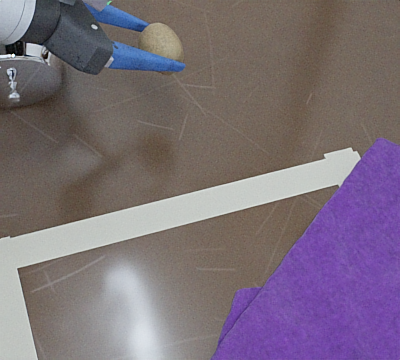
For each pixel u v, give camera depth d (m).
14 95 0.761
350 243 0.756
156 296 0.714
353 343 0.697
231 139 0.819
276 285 0.715
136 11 0.908
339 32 0.918
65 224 0.747
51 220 0.748
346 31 0.920
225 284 0.727
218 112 0.837
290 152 0.816
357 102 0.862
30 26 0.608
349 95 0.866
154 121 0.823
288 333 0.692
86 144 0.800
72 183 0.773
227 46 0.891
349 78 0.880
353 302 0.716
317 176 0.802
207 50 0.885
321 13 0.933
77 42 0.626
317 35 0.912
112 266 0.727
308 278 0.729
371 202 0.785
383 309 0.716
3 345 0.677
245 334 0.680
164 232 0.752
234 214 0.769
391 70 0.892
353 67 0.890
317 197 0.789
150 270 0.728
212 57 0.880
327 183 0.799
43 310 0.698
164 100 0.840
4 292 0.704
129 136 0.810
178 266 0.733
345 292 0.720
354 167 0.801
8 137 0.796
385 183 0.799
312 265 0.737
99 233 0.744
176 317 0.705
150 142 0.808
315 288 0.725
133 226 0.752
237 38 0.899
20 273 0.715
